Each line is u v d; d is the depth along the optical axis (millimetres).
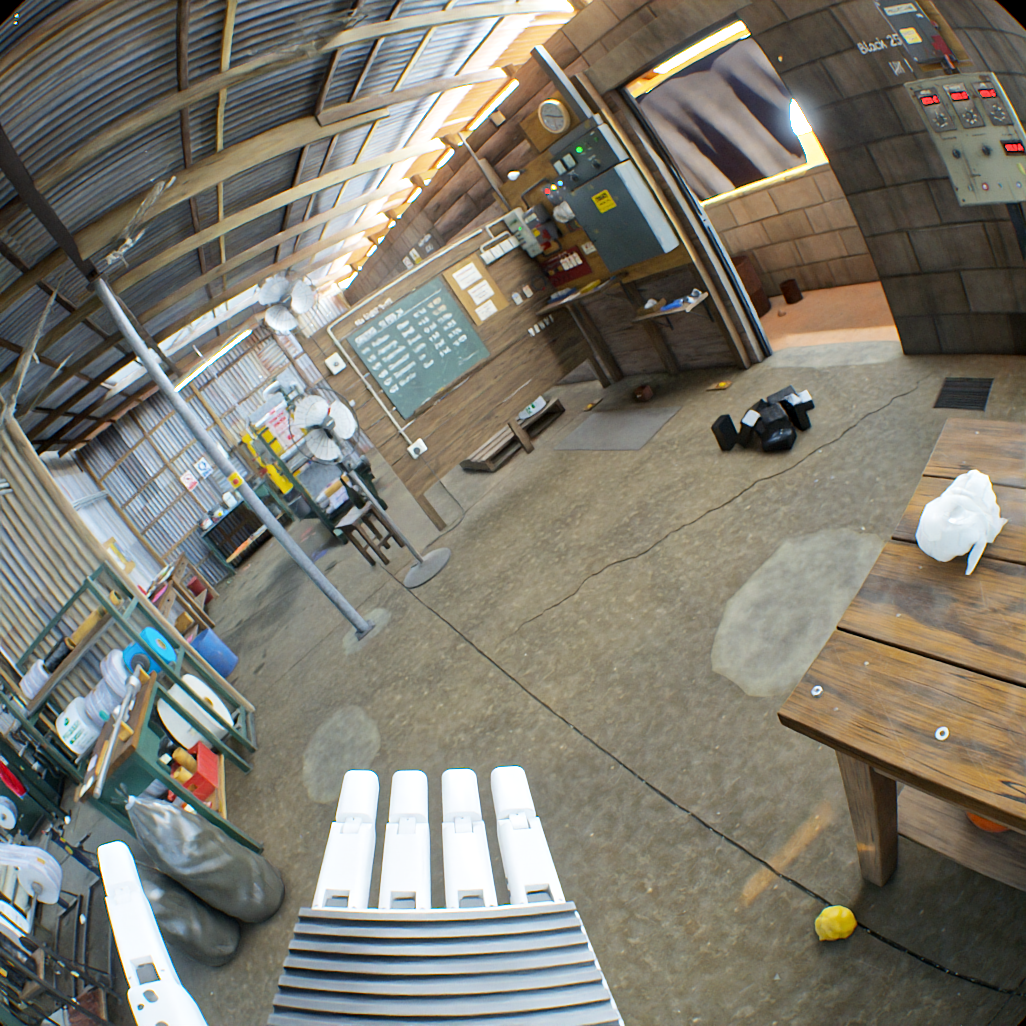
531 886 145
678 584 2234
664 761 1590
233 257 4457
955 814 739
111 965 1798
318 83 2266
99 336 3870
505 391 4352
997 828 620
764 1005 798
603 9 2125
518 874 150
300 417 3226
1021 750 369
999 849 598
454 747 2199
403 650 3113
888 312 2915
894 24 894
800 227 3591
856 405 2412
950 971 554
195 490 8194
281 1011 76
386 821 2026
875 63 1370
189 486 8079
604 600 2443
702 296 3239
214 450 3013
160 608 4809
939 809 776
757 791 1315
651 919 1171
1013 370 1772
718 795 1381
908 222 1903
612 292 4085
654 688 1865
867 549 1726
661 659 1958
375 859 1870
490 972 96
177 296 4113
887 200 1914
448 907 135
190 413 2922
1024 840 562
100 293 2510
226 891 1688
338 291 8536
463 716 2337
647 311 3565
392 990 88
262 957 1626
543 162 3392
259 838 2337
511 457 4729
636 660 2030
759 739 1448
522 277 4274
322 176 3642
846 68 1514
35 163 1255
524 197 3826
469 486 4748
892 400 2251
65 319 2829
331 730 2831
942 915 696
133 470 7666
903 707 529
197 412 8045
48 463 5880
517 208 3935
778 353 3385
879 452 2055
